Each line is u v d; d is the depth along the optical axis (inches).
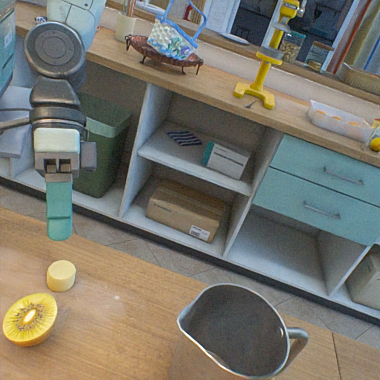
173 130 74.65
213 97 52.17
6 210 19.71
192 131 77.45
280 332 12.79
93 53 52.56
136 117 80.23
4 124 16.24
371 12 161.09
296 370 16.63
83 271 17.75
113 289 17.37
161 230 70.29
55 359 13.73
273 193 58.69
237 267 71.86
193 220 69.42
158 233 69.51
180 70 60.04
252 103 56.02
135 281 18.22
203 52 70.01
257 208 85.82
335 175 53.17
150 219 72.20
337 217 56.84
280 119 53.05
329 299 68.89
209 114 76.26
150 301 17.44
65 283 16.01
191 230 70.79
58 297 16.07
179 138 71.14
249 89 59.99
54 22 15.84
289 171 56.08
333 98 69.30
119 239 70.44
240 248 73.16
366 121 70.21
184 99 75.72
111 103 71.96
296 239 82.58
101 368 13.97
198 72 62.88
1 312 14.66
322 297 71.19
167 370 14.72
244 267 69.34
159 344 15.62
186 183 86.43
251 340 14.35
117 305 16.66
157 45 51.51
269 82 70.29
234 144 78.51
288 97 68.20
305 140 53.11
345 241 69.83
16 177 70.51
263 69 59.29
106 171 69.21
